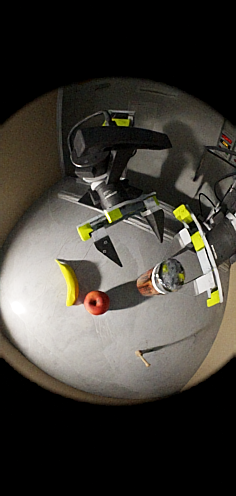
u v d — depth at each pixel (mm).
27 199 414
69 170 1197
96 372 143
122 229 418
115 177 171
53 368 111
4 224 313
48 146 326
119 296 306
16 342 121
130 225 430
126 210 202
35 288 280
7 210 306
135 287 322
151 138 85
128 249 382
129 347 218
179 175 679
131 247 386
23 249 340
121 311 283
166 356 184
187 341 208
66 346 195
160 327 255
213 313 255
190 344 196
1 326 127
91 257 358
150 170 776
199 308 278
